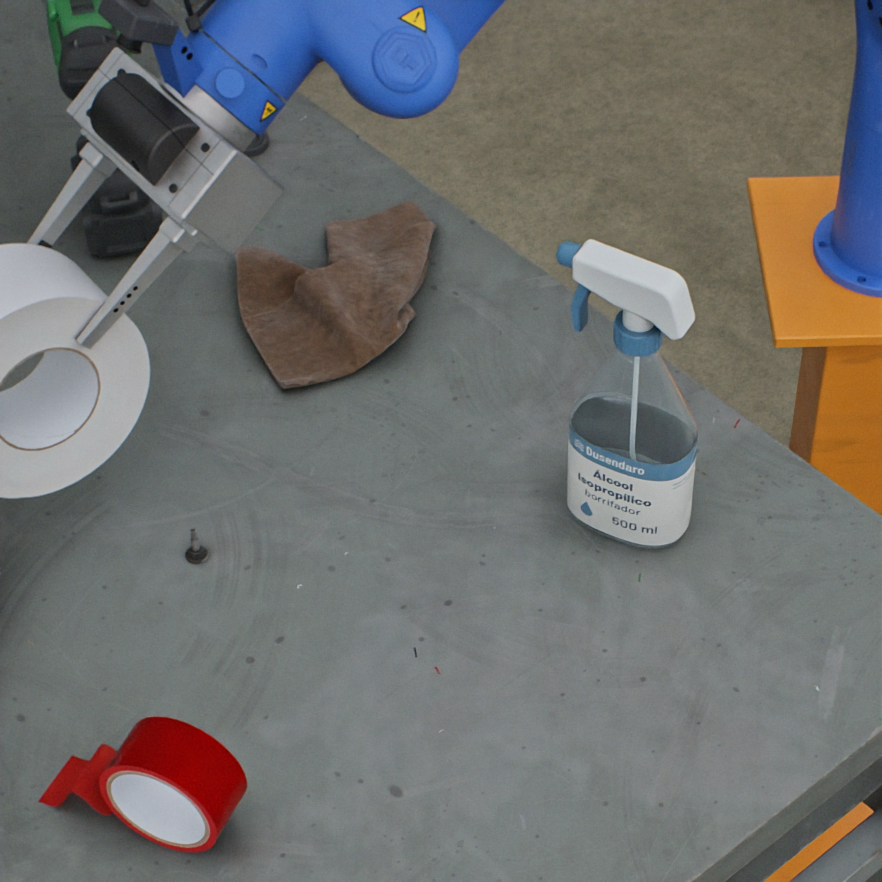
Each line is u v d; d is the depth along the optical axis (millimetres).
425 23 1366
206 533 1556
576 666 1481
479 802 1406
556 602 1518
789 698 1465
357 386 1657
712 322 2980
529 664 1482
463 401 1648
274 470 1598
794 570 1541
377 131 3246
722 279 3038
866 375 1937
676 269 3051
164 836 1375
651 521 1525
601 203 3143
